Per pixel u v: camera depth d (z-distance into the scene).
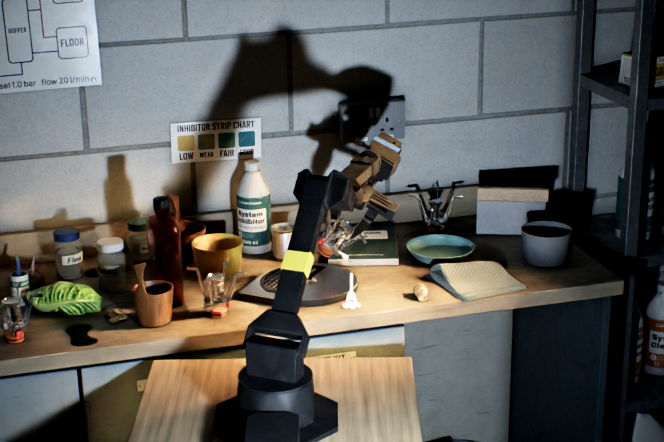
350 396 2.167
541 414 2.984
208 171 2.775
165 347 2.335
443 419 3.130
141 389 2.356
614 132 3.025
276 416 1.988
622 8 2.928
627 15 2.935
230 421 2.069
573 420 2.814
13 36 2.565
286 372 2.034
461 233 2.848
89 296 2.419
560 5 2.880
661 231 2.959
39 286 2.545
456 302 2.477
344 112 2.776
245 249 2.741
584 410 2.753
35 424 2.322
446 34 2.827
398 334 2.472
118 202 2.742
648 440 3.089
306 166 2.835
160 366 2.289
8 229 2.694
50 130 2.650
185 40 2.670
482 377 3.122
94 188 2.717
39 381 2.297
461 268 2.576
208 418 2.099
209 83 2.713
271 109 2.770
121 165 2.717
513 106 2.929
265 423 1.967
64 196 2.705
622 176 2.865
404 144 2.884
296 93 2.774
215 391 2.192
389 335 2.467
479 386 3.128
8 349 2.299
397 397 2.160
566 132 2.993
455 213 2.952
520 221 2.822
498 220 2.826
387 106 2.799
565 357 2.819
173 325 2.390
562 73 2.937
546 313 2.894
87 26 2.599
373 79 2.813
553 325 2.864
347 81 2.798
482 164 2.955
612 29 2.936
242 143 2.773
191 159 2.753
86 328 2.373
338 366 2.278
